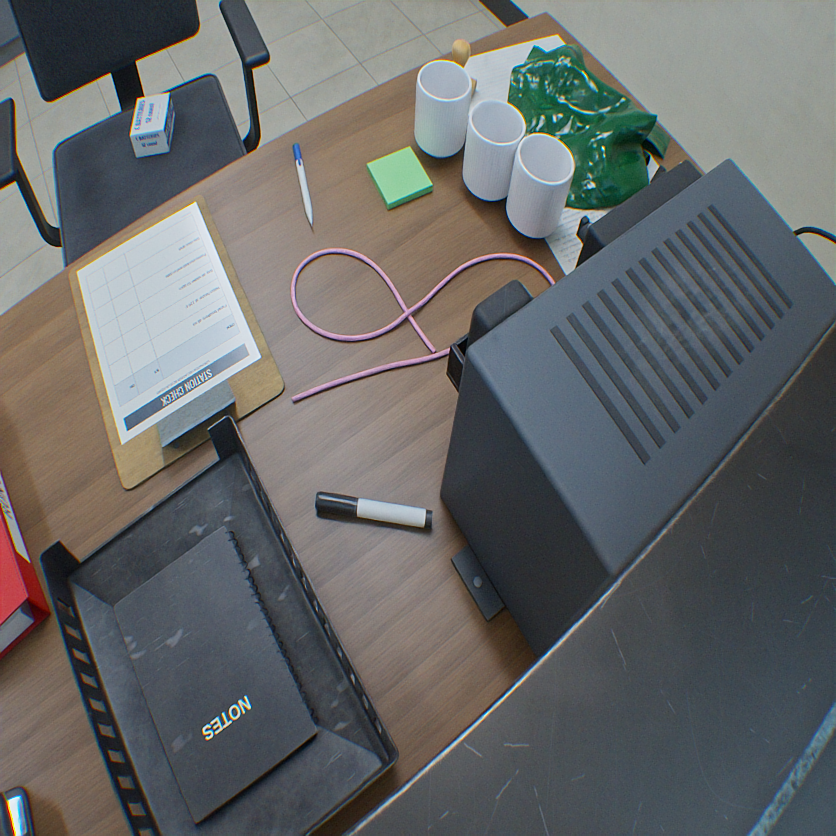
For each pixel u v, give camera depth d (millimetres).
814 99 1360
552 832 263
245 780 557
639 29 1784
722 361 501
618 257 541
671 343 506
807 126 1412
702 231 563
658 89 1826
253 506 683
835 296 544
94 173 1282
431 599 655
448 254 844
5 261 1764
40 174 1923
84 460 698
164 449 706
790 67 1384
